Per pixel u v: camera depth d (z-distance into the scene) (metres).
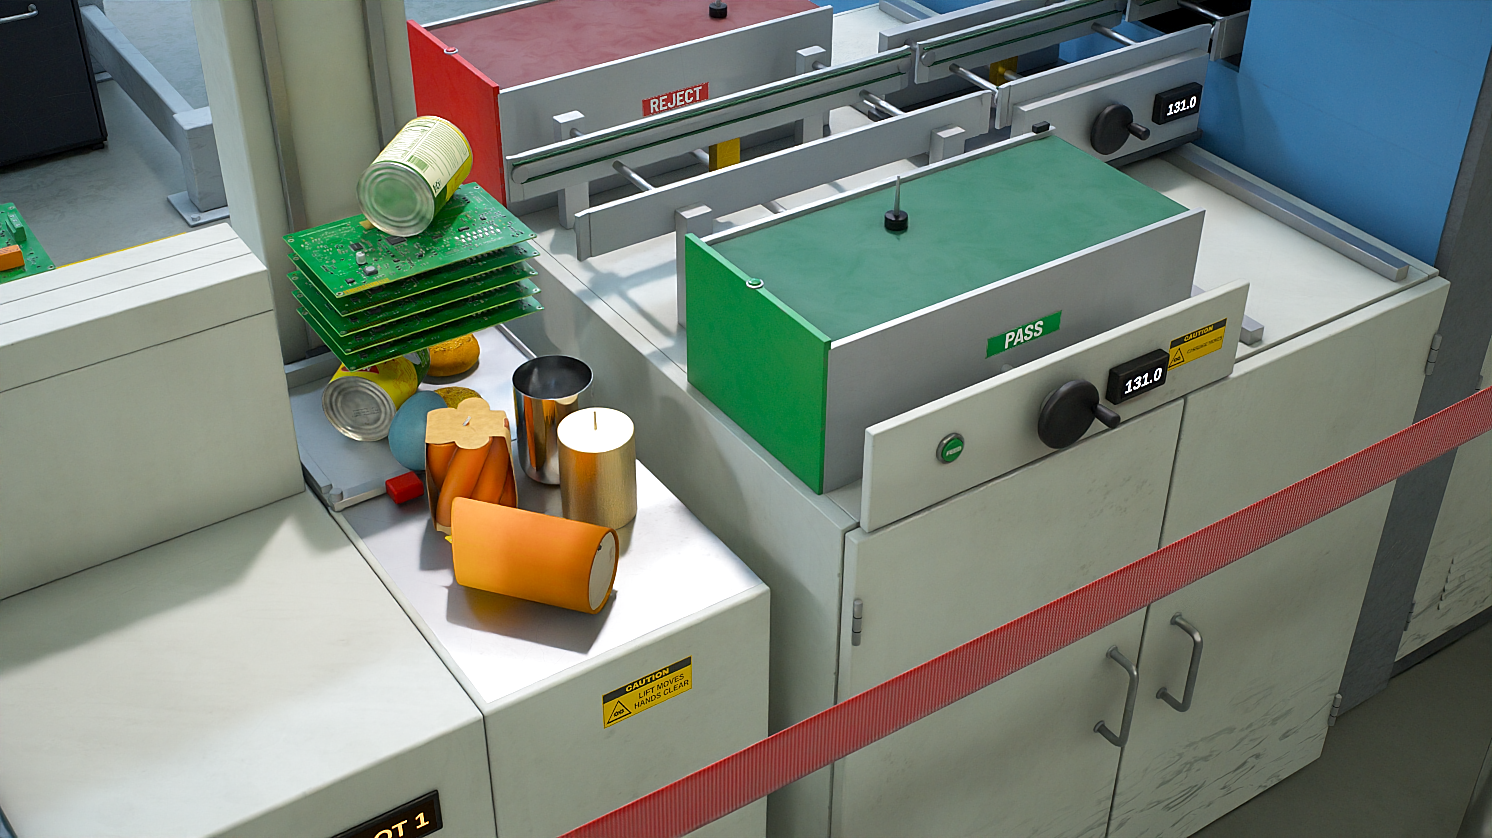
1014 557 1.635
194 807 1.318
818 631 1.593
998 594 1.650
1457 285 1.924
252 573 1.542
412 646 1.466
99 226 3.561
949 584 1.596
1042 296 1.577
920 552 1.546
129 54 3.830
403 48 1.714
